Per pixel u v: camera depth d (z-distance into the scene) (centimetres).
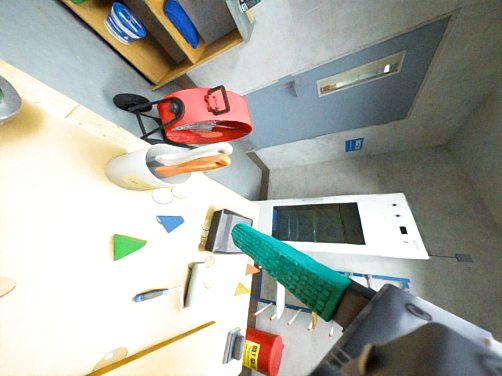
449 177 193.8
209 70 144.9
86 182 25.9
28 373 19.3
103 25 100.1
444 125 184.7
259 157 277.5
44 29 84.6
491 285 143.0
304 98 164.7
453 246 164.2
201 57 113.2
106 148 28.8
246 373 181.4
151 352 29.6
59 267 22.4
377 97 158.1
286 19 109.3
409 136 205.1
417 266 167.7
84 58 97.7
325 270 7.0
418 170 211.0
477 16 101.8
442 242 168.9
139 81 125.8
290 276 7.7
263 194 294.6
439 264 162.1
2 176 19.4
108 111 105.2
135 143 33.4
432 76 136.6
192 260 42.1
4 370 18.0
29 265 20.3
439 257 164.5
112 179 28.3
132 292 29.6
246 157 270.9
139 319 30.0
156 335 32.2
